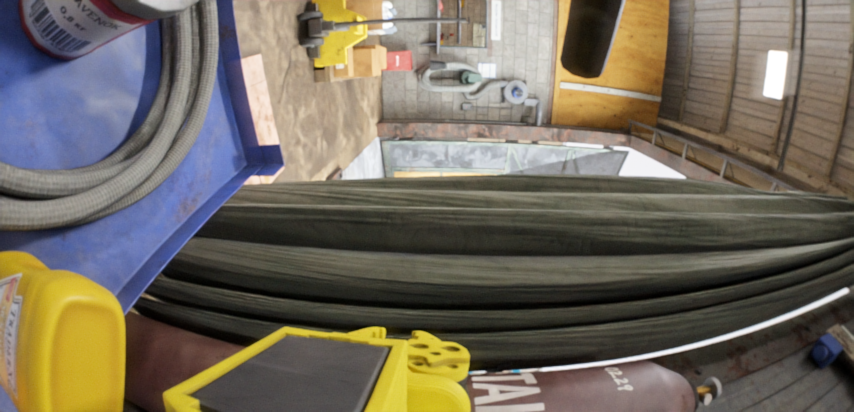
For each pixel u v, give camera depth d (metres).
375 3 2.239
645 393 0.359
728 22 3.002
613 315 0.532
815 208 0.712
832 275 0.397
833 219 0.584
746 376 0.532
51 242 0.109
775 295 0.439
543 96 4.615
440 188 0.878
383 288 0.622
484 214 0.670
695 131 3.547
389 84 4.715
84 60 0.122
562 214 0.664
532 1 3.966
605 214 0.660
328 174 2.595
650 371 0.397
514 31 4.208
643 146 3.937
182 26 0.190
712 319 0.476
